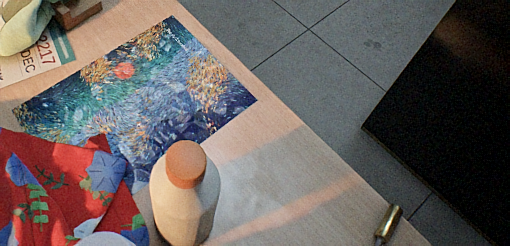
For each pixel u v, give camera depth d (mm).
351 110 1336
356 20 1568
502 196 992
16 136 471
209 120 485
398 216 410
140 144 467
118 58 539
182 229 345
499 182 979
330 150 464
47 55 542
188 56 541
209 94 506
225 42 1504
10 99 503
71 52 545
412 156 1172
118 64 533
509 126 889
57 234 378
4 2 541
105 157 438
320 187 439
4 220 400
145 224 415
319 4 1618
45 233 390
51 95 506
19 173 425
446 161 1080
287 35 1524
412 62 1013
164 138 471
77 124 482
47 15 553
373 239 408
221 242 406
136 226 413
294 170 450
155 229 413
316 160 457
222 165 453
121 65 532
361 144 1266
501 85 859
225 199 431
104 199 415
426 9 1602
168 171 299
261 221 418
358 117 1321
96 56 542
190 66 531
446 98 984
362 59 1458
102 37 561
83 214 406
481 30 837
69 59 538
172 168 299
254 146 466
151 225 416
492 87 877
